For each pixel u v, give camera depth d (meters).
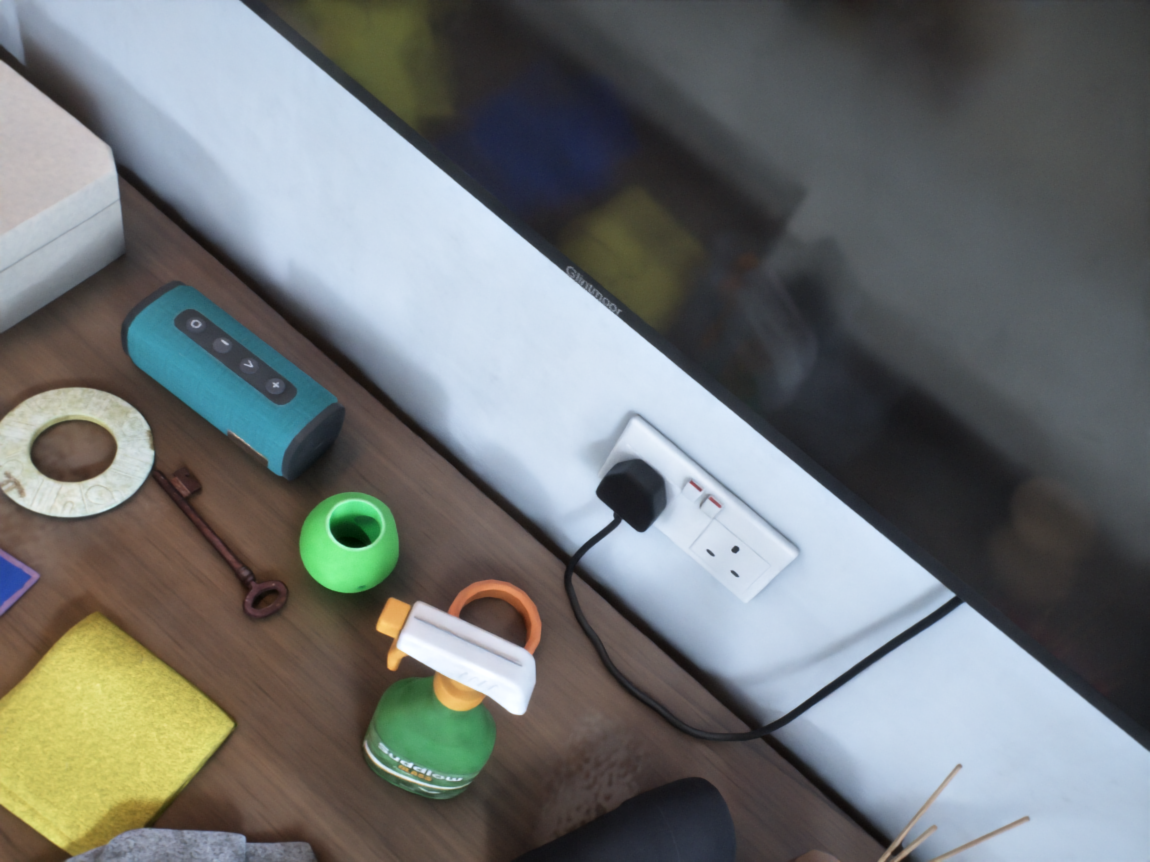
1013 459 0.508
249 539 0.833
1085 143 0.404
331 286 0.908
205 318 0.842
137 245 0.939
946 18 0.408
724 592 0.819
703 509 0.754
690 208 0.538
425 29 0.579
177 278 0.933
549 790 0.799
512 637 0.851
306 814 0.746
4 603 0.761
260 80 0.796
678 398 0.718
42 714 0.728
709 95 0.492
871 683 0.773
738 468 0.723
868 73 0.439
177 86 0.870
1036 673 0.666
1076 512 0.505
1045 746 0.700
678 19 0.479
